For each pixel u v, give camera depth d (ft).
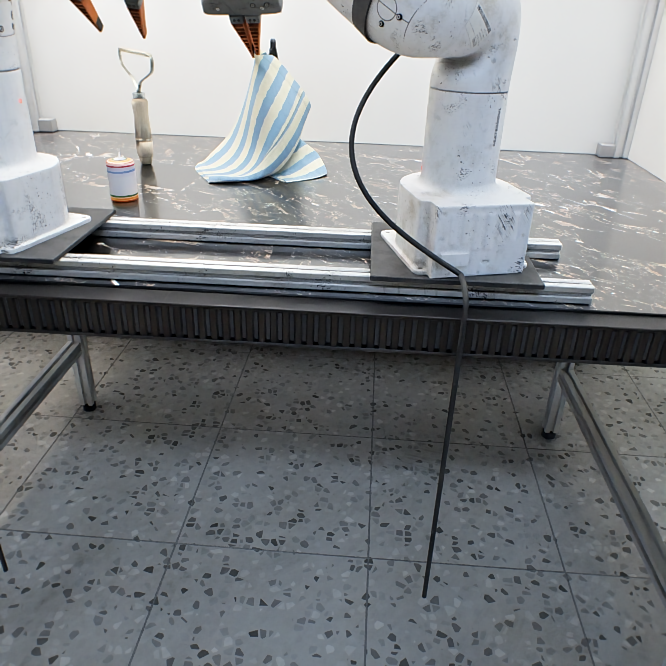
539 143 4.387
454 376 2.049
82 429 5.304
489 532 4.426
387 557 4.195
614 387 6.186
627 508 3.688
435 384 6.125
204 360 6.377
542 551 4.286
